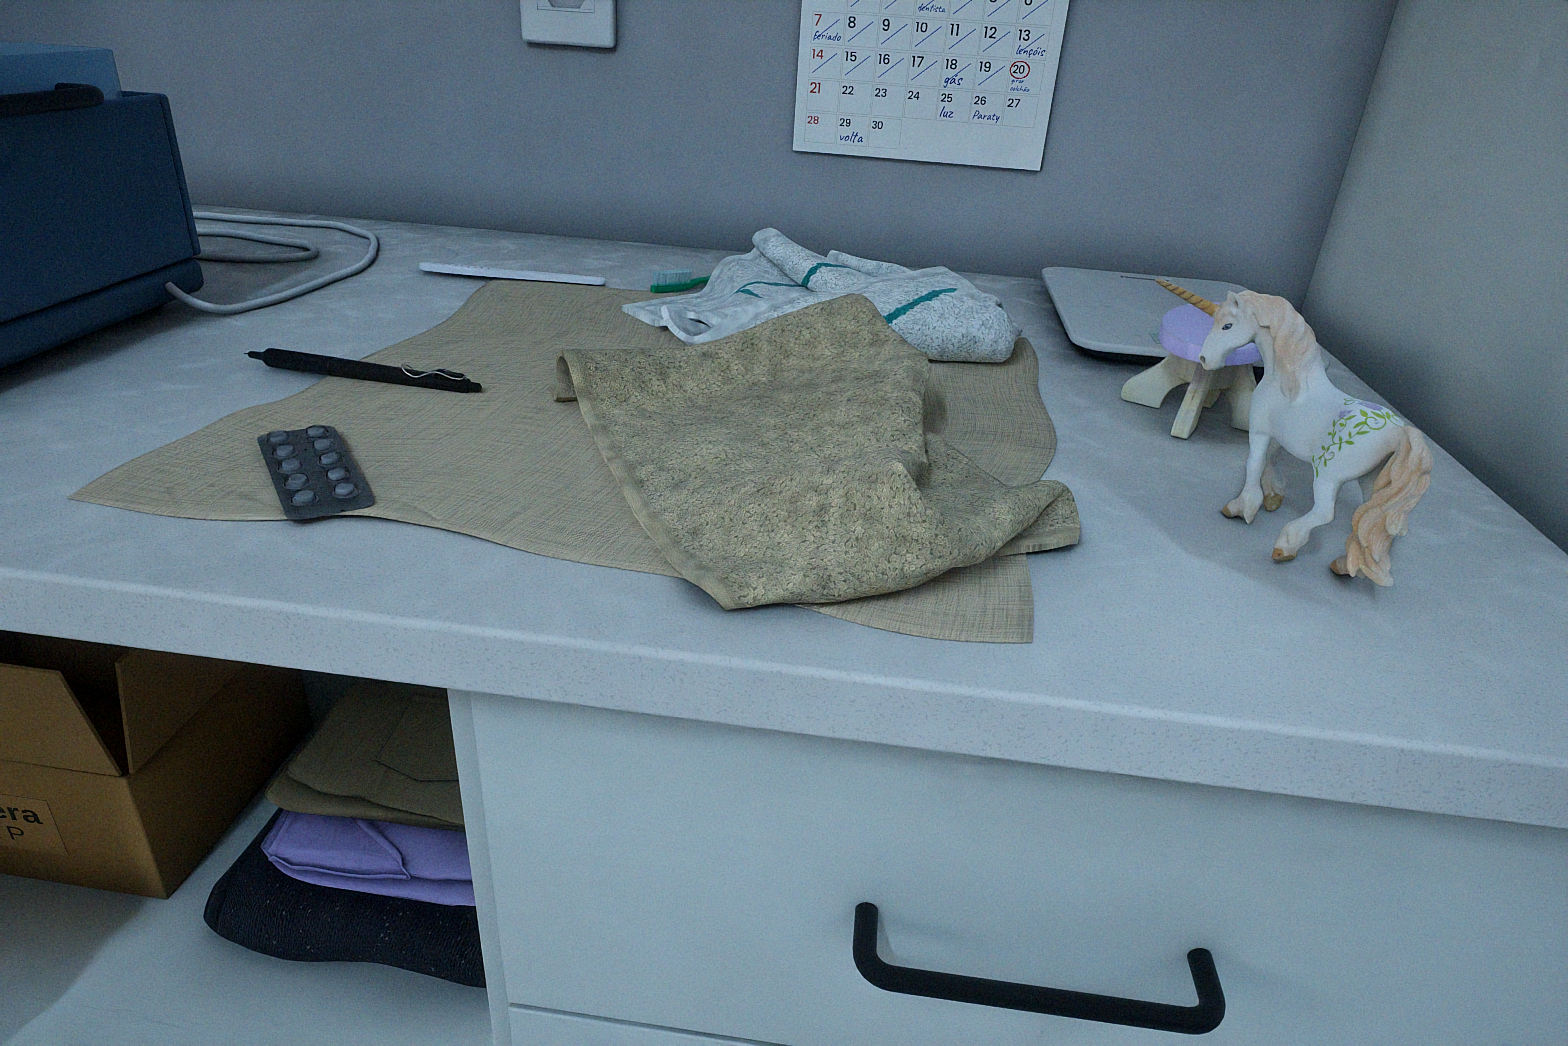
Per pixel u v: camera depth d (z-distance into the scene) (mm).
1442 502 496
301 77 865
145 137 593
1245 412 563
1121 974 419
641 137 854
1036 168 823
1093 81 791
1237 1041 431
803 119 827
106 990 710
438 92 857
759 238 732
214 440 469
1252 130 794
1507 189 580
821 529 379
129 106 578
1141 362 670
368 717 835
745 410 512
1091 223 843
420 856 738
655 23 810
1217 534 449
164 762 761
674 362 546
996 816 386
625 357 537
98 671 970
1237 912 395
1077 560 419
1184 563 423
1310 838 372
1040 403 584
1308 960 403
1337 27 753
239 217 868
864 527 372
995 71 792
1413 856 371
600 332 653
